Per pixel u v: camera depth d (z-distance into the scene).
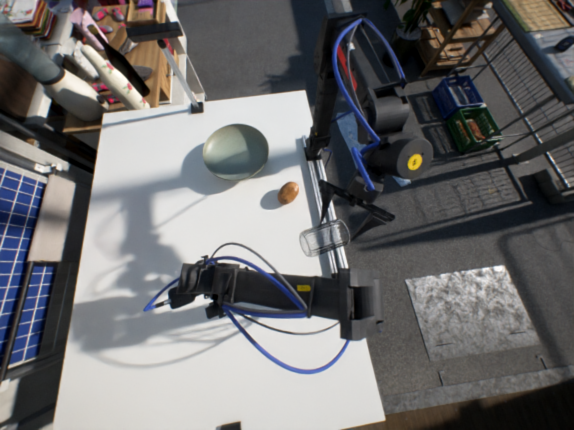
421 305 1.477
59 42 1.262
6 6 1.195
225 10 2.534
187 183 0.782
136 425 0.553
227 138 0.800
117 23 1.274
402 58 2.125
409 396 1.309
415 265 1.570
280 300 0.275
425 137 1.945
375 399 0.572
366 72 0.325
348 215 1.696
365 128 0.300
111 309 0.643
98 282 0.668
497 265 1.572
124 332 0.623
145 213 0.743
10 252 0.744
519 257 1.592
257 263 0.688
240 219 0.737
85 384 0.582
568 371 1.356
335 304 0.239
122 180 0.785
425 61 2.125
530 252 1.604
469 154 1.886
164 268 0.682
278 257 0.695
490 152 1.894
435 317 1.453
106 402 0.569
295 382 0.584
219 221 0.734
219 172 0.746
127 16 1.296
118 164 0.807
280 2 2.587
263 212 0.746
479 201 1.739
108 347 0.610
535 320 1.453
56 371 0.969
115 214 0.741
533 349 1.397
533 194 1.761
